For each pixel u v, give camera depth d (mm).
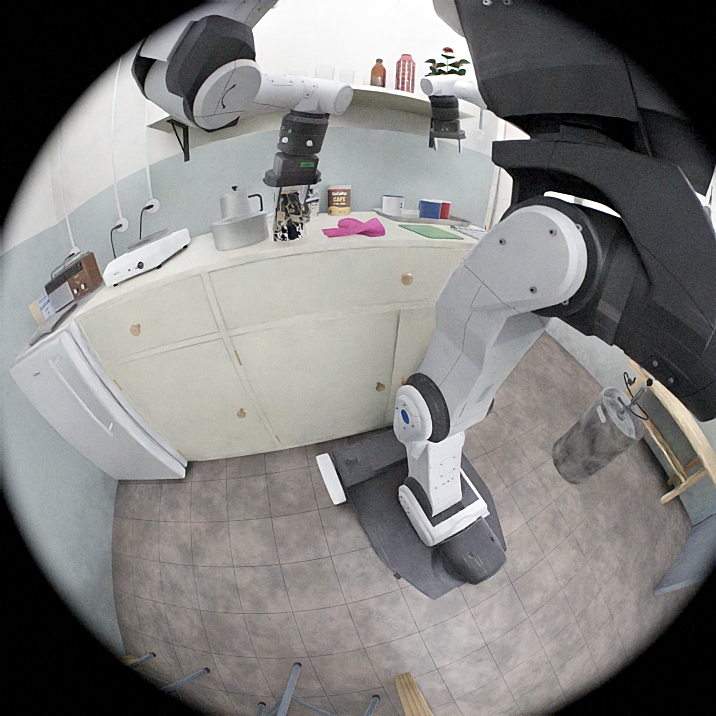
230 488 803
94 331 320
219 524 672
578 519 680
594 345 1396
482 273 203
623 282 103
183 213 630
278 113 510
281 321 546
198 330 472
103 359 374
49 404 251
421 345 758
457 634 406
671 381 81
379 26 266
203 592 428
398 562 540
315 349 635
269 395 689
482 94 113
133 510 566
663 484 629
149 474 657
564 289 134
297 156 320
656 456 803
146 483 695
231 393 632
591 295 129
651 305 83
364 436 1071
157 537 528
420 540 594
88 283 383
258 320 520
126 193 427
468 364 313
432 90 349
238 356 558
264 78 116
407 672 290
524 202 151
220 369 566
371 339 676
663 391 716
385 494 716
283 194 411
